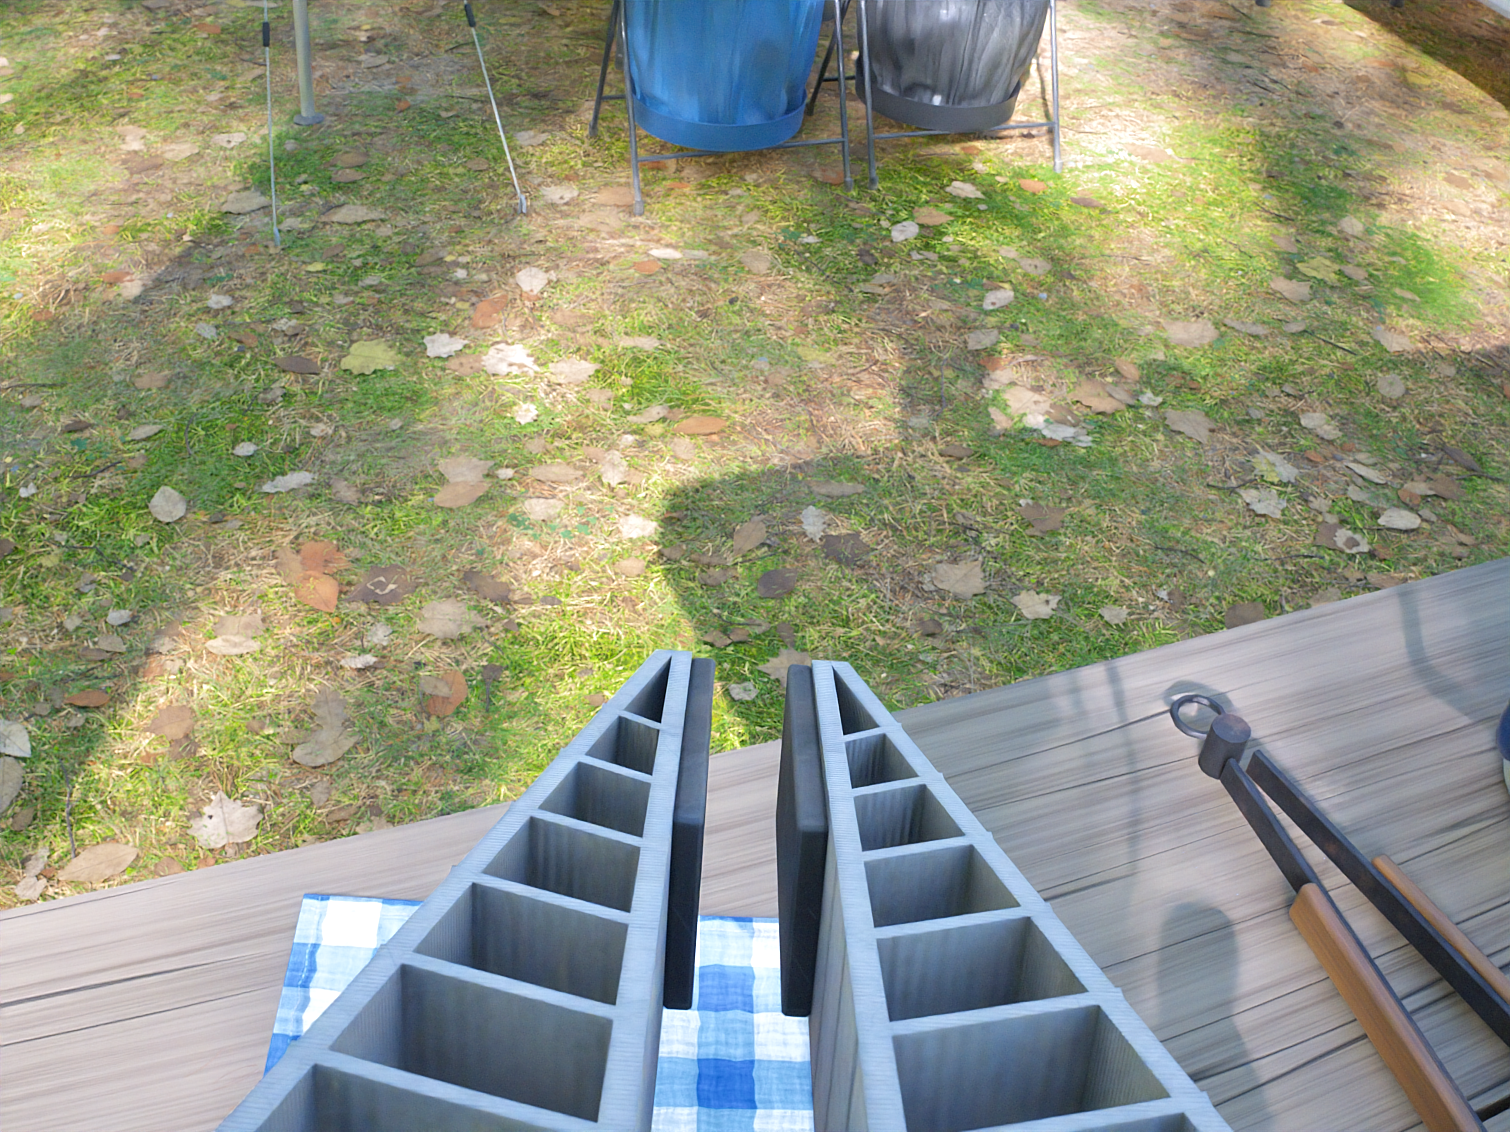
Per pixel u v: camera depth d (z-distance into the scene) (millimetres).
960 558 2004
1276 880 629
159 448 2042
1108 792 660
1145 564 2027
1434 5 4101
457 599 1864
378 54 3113
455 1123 64
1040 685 708
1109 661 724
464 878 85
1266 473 2213
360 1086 65
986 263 2616
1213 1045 565
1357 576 2050
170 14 3238
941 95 2780
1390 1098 550
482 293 2402
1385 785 676
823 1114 87
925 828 104
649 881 87
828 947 93
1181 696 692
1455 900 627
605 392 2222
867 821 102
